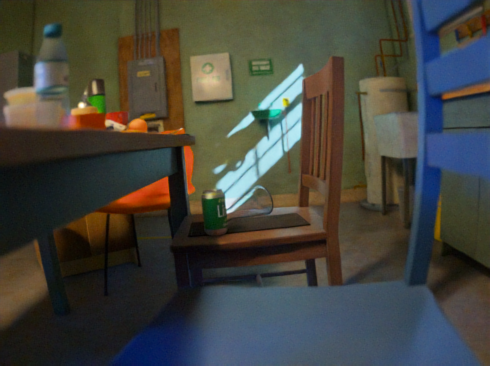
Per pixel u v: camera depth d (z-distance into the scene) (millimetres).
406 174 2371
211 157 3697
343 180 3669
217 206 974
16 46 3290
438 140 452
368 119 3171
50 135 338
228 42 3560
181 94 3620
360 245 2203
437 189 503
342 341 404
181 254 928
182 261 930
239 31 3542
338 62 893
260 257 948
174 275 1969
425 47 479
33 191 387
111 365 377
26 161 289
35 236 381
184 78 3619
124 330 1321
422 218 513
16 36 3270
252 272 1939
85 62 3634
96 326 1344
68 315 1433
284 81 3584
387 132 2568
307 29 3510
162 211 3753
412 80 3180
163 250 2482
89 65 3637
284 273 1341
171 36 3555
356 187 3671
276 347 413
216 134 3670
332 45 3518
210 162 3703
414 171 3411
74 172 509
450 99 1525
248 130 3653
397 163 3055
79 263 2030
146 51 3582
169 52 3575
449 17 398
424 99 491
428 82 482
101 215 2027
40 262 2107
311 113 1251
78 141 408
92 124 754
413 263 524
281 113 3621
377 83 3022
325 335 427
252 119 3639
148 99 3503
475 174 348
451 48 2299
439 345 343
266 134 3405
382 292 527
